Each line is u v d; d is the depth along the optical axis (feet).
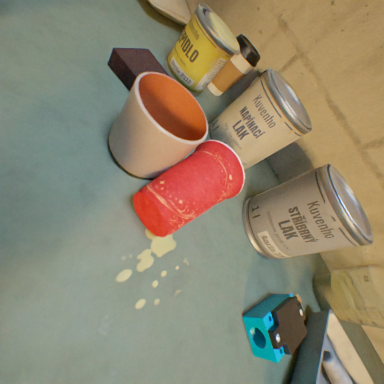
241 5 1.430
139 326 0.512
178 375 0.524
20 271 0.415
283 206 0.835
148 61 0.892
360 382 0.957
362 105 1.128
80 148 0.608
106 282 0.506
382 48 1.033
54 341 0.406
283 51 1.321
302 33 1.233
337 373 0.841
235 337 0.685
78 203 0.540
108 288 0.503
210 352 0.606
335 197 0.687
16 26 0.641
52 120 0.588
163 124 0.784
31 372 0.372
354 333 1.259
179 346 0.555
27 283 0.414
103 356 0.444
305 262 1.240
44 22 0.717
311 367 0.747
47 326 0.408
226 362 0.626
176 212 0.540
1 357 0.357
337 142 1.242
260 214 0.917
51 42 0.701
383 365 1.329
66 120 0.616
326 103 1.233
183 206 0.555
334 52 1.155
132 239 0.596
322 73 1.212
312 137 1.325
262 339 0.713
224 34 0.929
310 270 1.238
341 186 0.850
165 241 0.664
